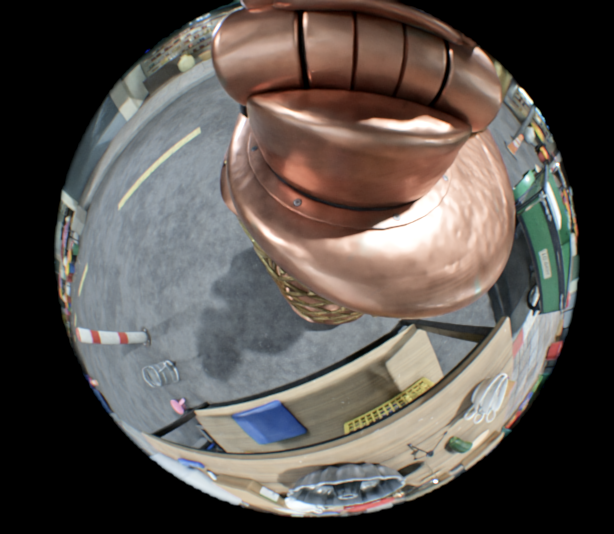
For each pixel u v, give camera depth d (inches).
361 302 5.23
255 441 27.47
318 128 2.71
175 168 53.62
